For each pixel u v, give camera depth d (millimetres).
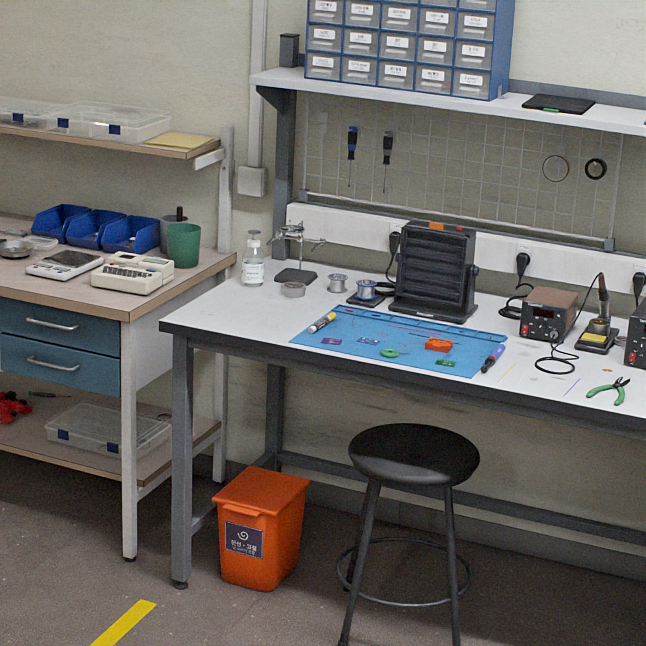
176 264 3741
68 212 4039
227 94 3776
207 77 3785
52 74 3986
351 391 3906
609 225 3454
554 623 3493
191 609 3480
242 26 3694
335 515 4005
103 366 3514
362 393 3893
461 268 3337
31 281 3582
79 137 3742
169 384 4154
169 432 3971
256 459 4109
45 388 4228
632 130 3106
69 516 3912
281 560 3588
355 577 3294
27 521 3869
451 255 3345
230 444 4131
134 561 3693
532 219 3532
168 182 3938
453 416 3799
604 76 3342
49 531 3822
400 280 3412
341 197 3674
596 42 3324
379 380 3142
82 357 3533
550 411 2994
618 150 3334
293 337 3225
